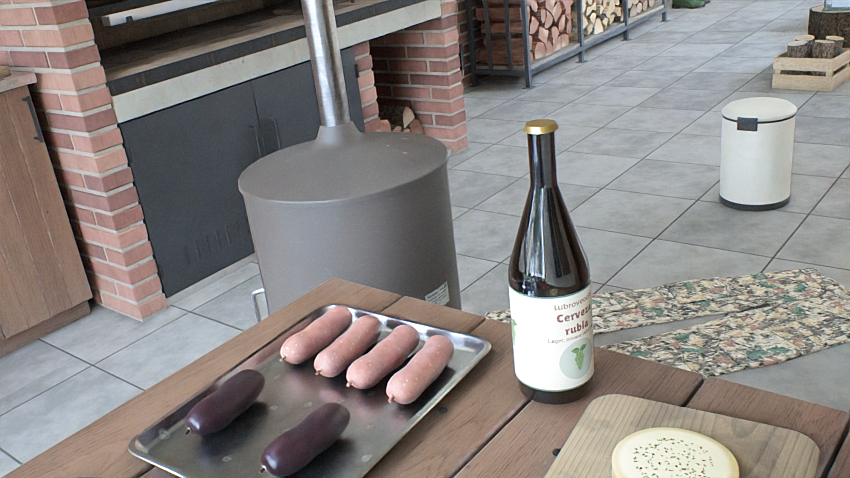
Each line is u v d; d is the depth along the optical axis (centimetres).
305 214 152.4
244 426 90.8
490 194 357.3
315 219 152.2
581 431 79.3
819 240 274.6
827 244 271.1
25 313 276.8
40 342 286.0
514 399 88.7
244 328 274.2
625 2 603.4
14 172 265.7
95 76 259.2
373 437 85.6
